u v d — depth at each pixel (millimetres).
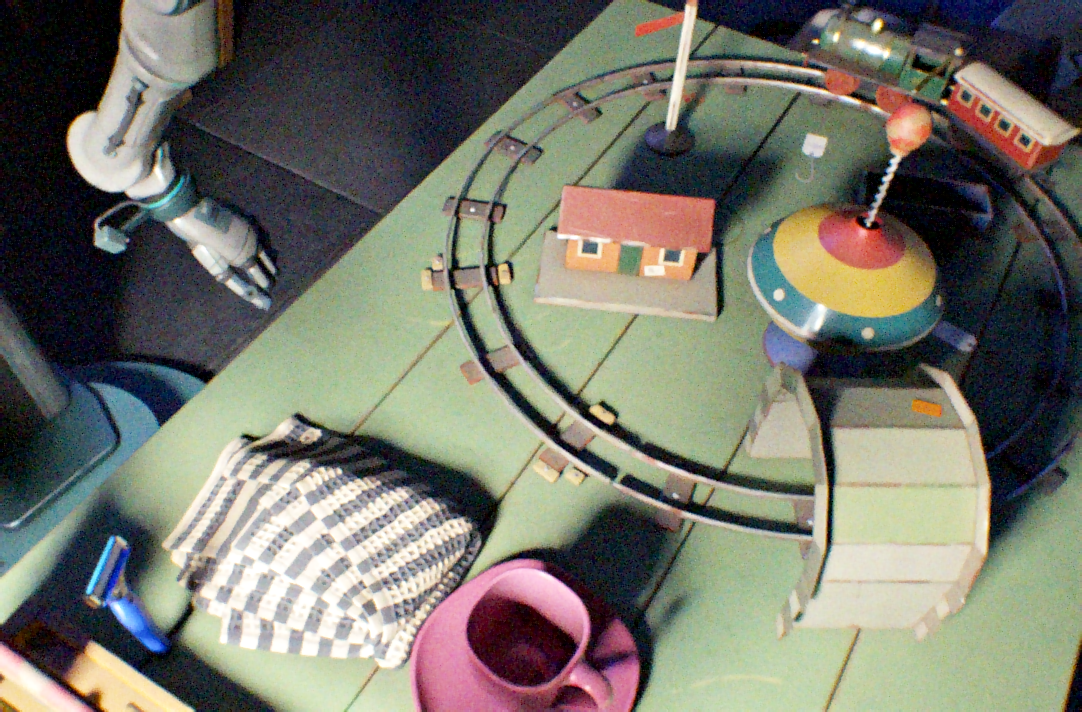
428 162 1920
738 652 648
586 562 689
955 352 820
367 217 1814
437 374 798
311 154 1931
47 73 2099
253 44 2180
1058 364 805
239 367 800
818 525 570
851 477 572
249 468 704
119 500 717
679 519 707
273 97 2052
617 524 709
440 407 776
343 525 658
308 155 1929
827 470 574
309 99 2049
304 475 676
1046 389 796
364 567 638
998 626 662
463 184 933
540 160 978
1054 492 732
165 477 731
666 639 653
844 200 944
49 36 2191
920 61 999
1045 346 826
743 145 998
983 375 804
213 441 752
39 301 1666
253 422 764
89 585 522
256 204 1833
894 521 572
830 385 625
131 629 590
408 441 755
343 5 2291
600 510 717
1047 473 729
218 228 987
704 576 683
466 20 2255
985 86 920
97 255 1740
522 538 701
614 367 805
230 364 802
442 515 668
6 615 658
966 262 891
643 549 696
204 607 653
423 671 624
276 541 655
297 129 1982
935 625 627
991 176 947
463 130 1987
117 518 708
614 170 969
